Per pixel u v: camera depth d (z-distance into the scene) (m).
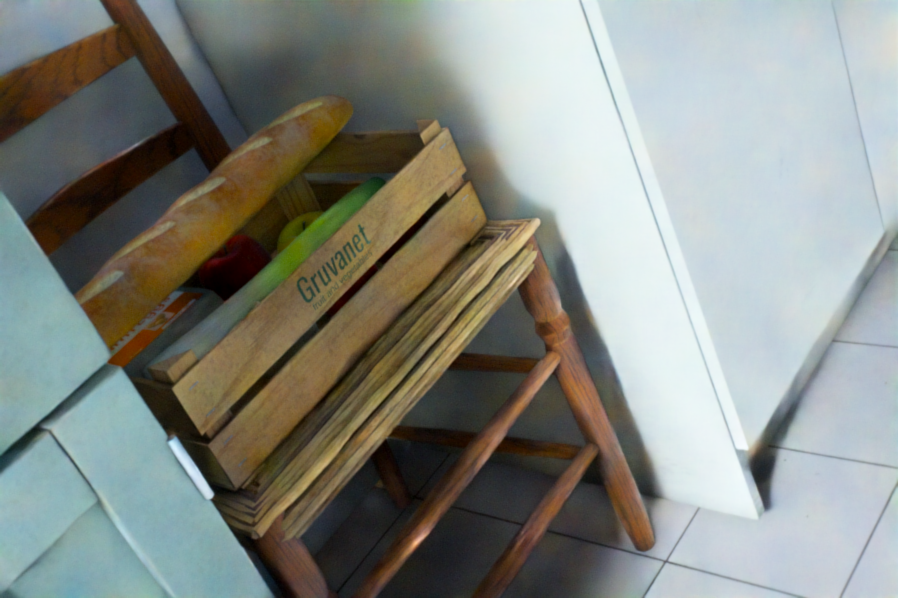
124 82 1.345
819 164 1.368
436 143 1.113
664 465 1.399
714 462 1.340
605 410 1.294
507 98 1.163
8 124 1.194
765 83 1.259
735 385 1.260
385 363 1.057
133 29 1.263
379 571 1.062
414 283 1.105
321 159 1.267
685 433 1.337
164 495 0.720
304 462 0.986
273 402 0.989
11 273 0.638
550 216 1.236
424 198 1.107
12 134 1.198
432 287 1.133
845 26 1.389
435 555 1.522
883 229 1.520
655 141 1.111
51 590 0.678
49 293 0.655
